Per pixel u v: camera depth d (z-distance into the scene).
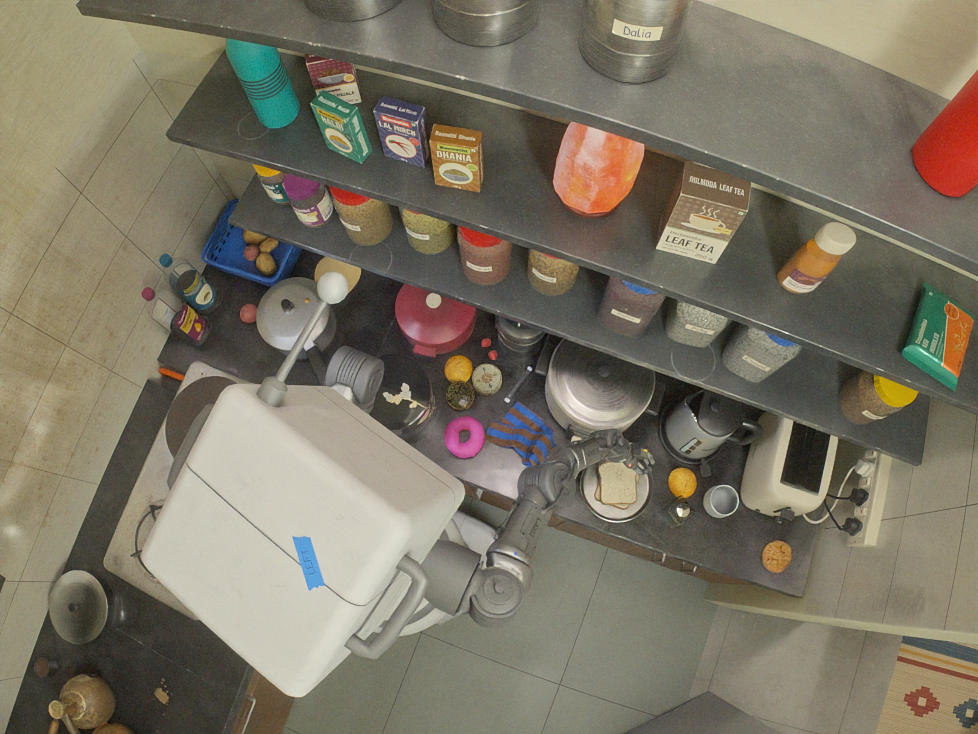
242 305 1.699
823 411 1.140
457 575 0.938
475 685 2.121
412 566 0.427
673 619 2.183
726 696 2.081
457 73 0.635
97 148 1.181
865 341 0.859
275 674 0.406
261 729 1.721
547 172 0.955
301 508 0.408
